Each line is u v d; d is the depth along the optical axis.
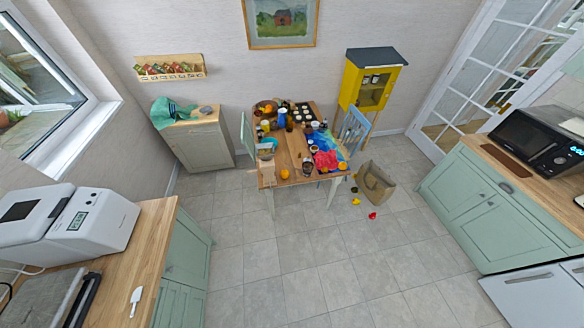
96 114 1.446
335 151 1.586
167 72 1.551
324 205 2.066
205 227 1.869
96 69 1.396
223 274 1.594
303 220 1.941
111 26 1.344
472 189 1.560
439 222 1.957
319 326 1.379
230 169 2.392
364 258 1.703
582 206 1.084
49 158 1.125
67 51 1.285
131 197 1.529
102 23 1.322
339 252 1.734
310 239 1.810
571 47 1.302
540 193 1.161
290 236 1.826
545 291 1.160
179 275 1.063
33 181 0.914
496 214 1.416
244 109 2.078
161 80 1.568
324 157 1.475
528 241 1.256
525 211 1.243
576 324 1.053
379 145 2.768
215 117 1.789
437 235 1.863
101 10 1.274
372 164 2.099
